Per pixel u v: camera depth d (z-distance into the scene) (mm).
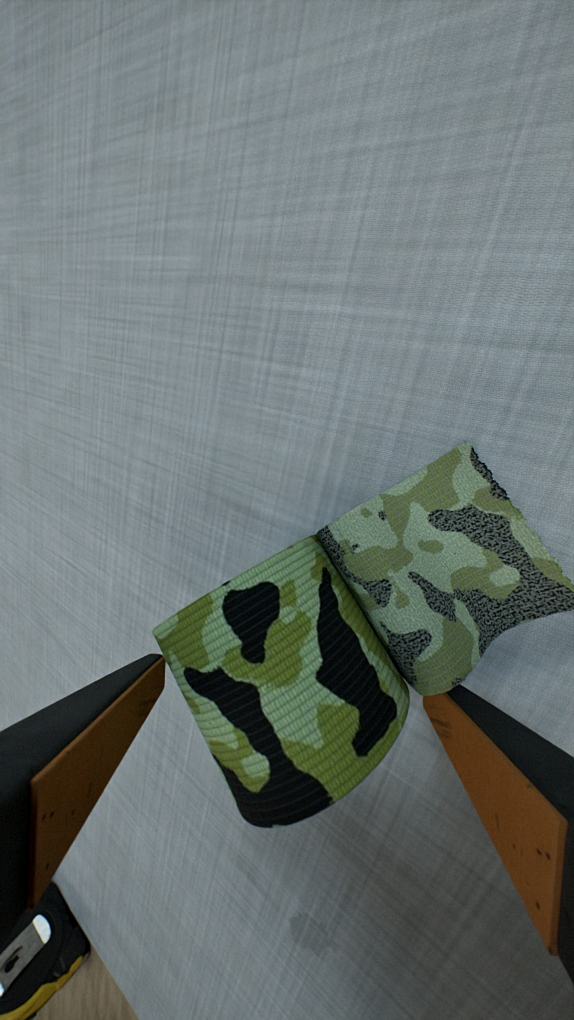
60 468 200
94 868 259
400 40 84
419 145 85
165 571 163
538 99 73
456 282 85
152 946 227
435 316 89
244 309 119
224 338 125
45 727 59
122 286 149
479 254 82
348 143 94
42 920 285
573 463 79
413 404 95
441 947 115
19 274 192
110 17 131
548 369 79
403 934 122
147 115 129
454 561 93
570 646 84
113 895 248
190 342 134
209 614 73
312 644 73
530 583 85
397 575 84
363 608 93
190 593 155
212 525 142
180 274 131
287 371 114
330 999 146
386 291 94
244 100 108
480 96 78
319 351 107
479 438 88
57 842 53
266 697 69
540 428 81
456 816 105
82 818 59
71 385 181
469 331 86
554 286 76
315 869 140
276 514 124
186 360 136
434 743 106
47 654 247
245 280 117
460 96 80
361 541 85
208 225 122
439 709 84
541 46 72
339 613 81
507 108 76
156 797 197
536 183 75
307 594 78
